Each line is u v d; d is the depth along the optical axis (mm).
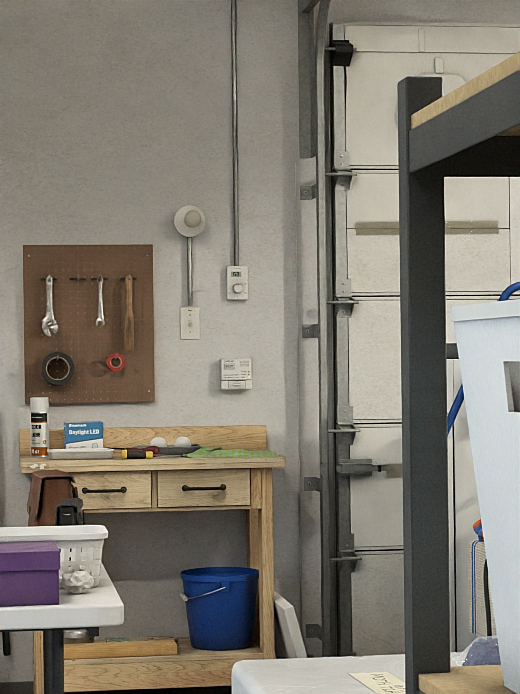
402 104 1380
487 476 1295
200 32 6370
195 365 6359
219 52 6379
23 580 3577
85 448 6139
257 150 6397
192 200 6362
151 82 6343
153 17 6346
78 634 6220
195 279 6361
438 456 1371
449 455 5306
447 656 1371
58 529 3994
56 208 6292
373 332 6400
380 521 6403
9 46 6272
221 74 6380
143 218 6336
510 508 1247
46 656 4468
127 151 6330
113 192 6321
